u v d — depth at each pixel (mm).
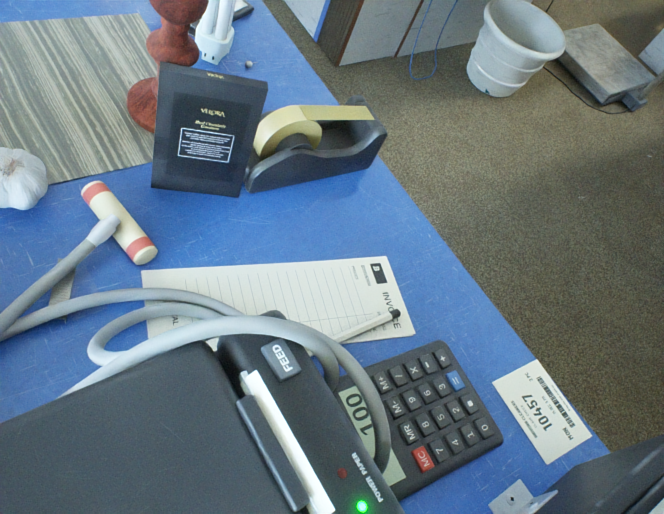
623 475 380
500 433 477
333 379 353
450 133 2218
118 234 461
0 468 245
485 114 2354
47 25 580
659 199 2394
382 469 363
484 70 2354
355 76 2225
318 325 490
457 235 1930
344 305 509
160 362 289
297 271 513
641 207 2328
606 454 464
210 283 479
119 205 472
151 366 286
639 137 2607
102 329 407
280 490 274
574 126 2502
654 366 1879
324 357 331
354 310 510
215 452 273
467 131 2257
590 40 2786
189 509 257
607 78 2640
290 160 528
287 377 306
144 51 604
